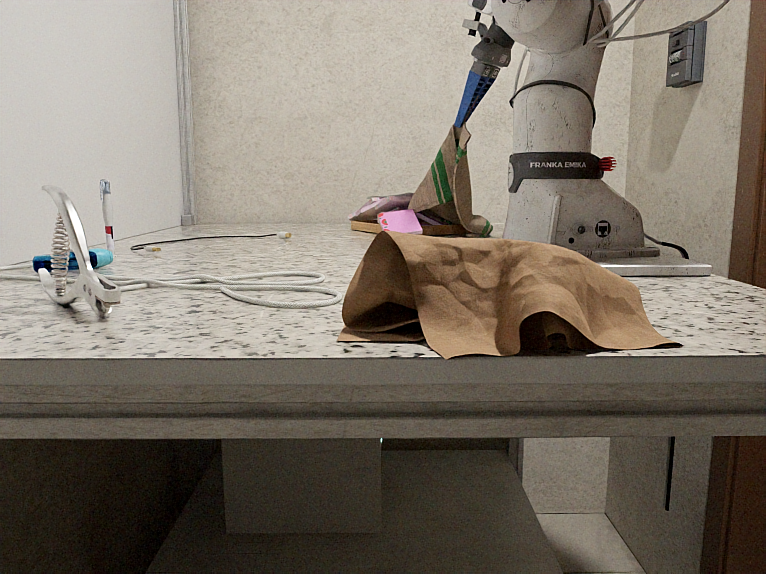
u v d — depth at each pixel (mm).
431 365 430
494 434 450
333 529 1415
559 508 1947
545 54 901
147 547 1638
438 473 1708
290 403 455
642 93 1664
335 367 430
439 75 1726
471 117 1746
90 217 1158
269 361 429
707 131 1339
